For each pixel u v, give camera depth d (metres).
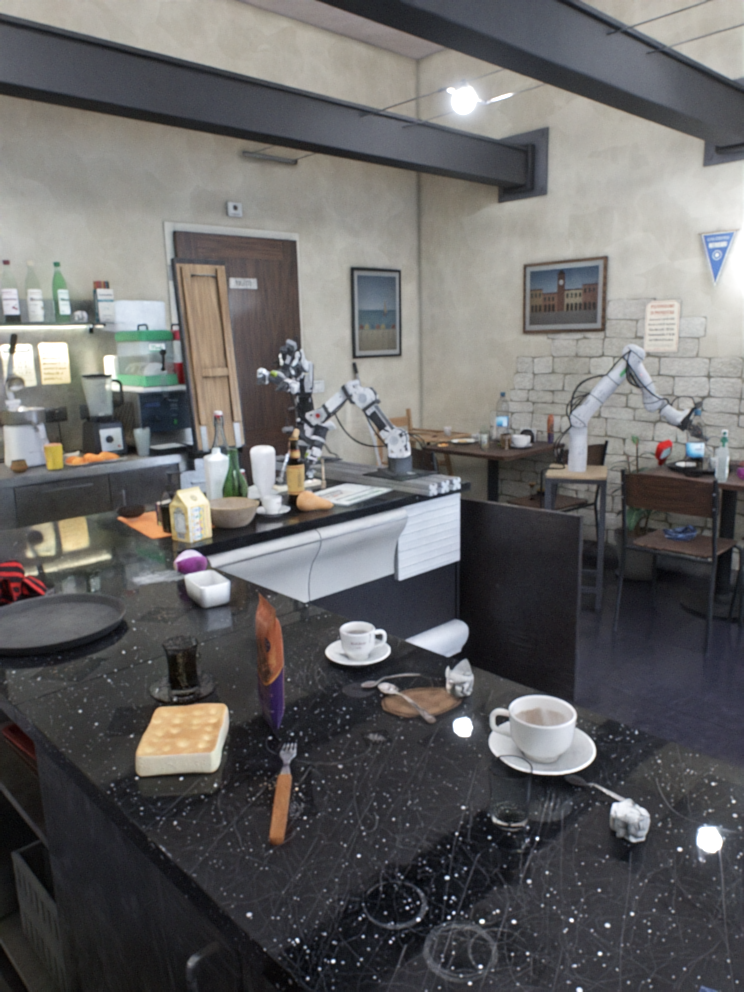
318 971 0.681
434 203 5.555
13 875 1.840
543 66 2.698
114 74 2.982
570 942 0.706
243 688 1.235
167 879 0.904
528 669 2.985
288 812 0.910
